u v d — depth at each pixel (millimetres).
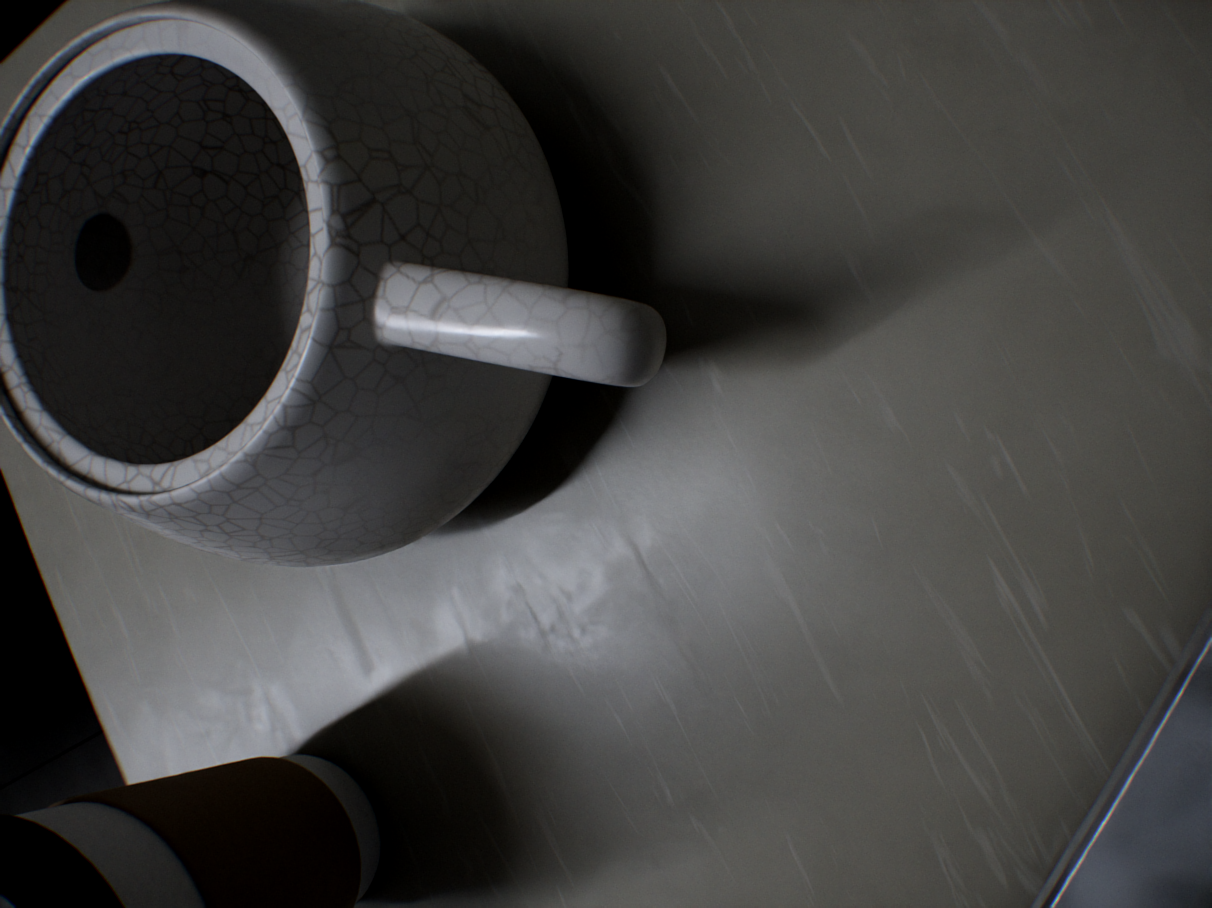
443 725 259
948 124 216
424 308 173
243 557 217
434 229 184
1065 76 207
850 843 225
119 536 295
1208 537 200
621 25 240
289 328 266
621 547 242
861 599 223
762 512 231
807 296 226
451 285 172
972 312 215
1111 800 197
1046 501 210
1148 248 203
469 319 171
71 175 232
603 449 243
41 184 222
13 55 309
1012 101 211
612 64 241
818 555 227
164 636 290
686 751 237
